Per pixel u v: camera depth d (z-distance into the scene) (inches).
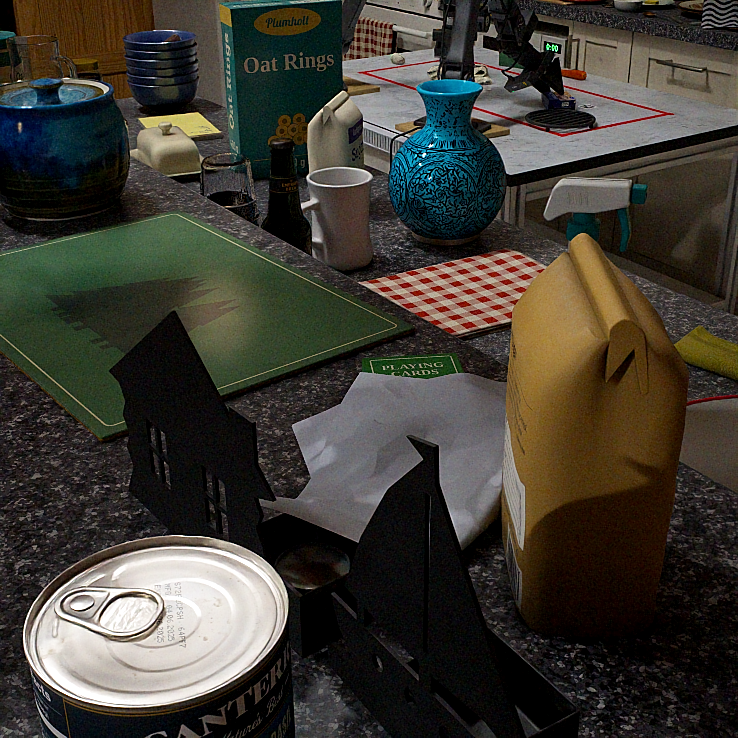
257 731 13.78
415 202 58.88
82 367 30.08
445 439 25.73
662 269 136.59
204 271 36.36
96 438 27.01
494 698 14.88
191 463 21.43
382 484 24.86
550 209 42.51
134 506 24.32
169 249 38.26
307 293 34.59
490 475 23.76
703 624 20.57
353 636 18.43
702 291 122.13
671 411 18.10
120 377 23.22
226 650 13.76
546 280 20.53
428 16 160.49
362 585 17.60
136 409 23.00
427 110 58.88
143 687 13.19
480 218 59.40
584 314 18.57
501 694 14.69
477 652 14.96
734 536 23.06
